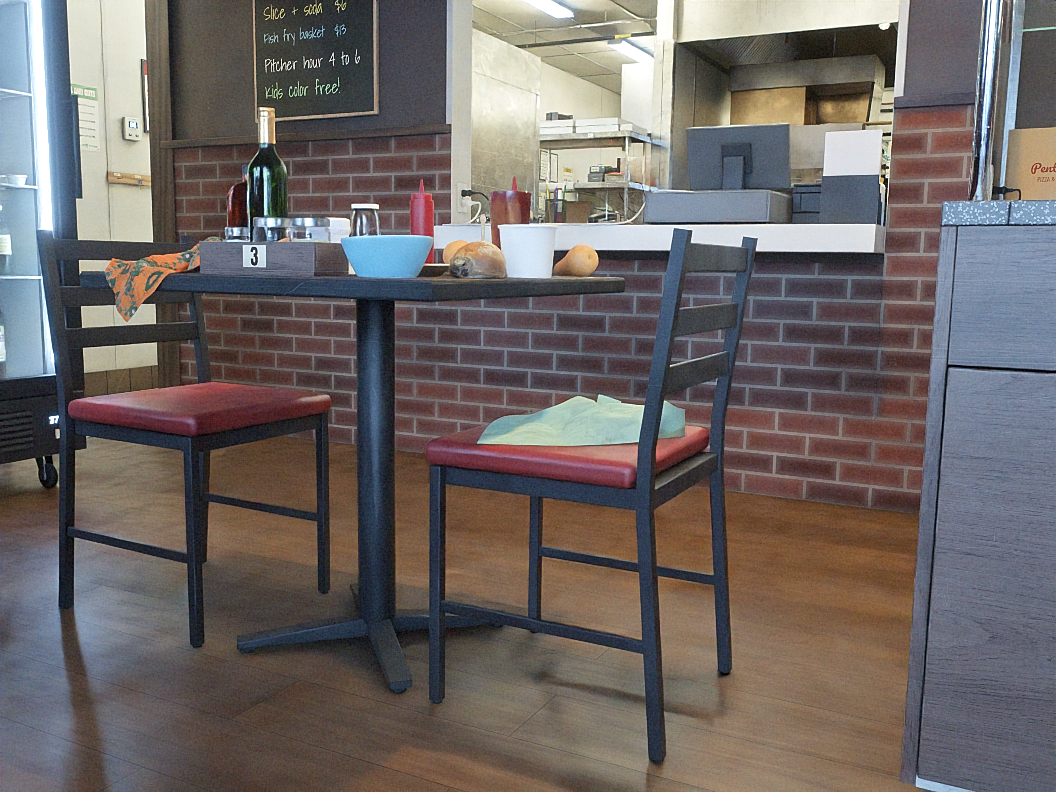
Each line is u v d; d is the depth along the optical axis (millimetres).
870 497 3157
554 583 2370
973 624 1201
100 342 2144
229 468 3612
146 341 2251
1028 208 1139
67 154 3101
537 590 2031
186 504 1905
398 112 3840
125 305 1677
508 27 9803
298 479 3450
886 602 2274
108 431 2030
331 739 1580
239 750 1540
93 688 1752
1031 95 4632
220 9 4198
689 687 1797
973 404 1172
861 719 1680
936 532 1209
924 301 3015
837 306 3137
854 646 2005
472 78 3941
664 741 1531
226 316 4367
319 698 1727
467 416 3836
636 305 3455
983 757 1213
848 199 2955
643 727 1638
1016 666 1183
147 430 1969
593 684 1803
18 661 1864
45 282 2044
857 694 1779
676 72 7118
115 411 1976
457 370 3833
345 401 4109
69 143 3104
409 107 3814
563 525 2899
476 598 2255
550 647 1974
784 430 3262
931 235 2984
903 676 1861
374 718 1655
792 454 3259
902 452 3096
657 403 1454
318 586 2272
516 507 3104
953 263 1183
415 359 3920
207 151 4307
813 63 7556
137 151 5558
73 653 1905
